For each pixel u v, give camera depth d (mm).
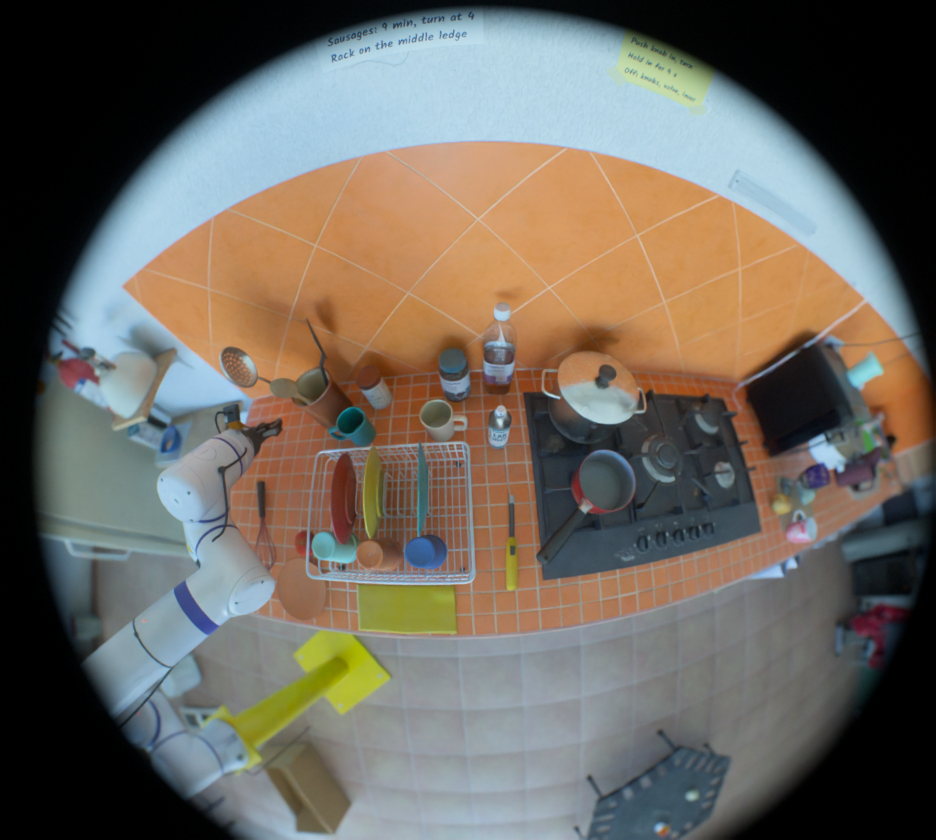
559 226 362
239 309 419
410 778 962
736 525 608
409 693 1191
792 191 160
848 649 928
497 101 170
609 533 614
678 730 1020
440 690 1205
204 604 242
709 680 1132
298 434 712
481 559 604
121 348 344
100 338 271
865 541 1085
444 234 375
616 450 667
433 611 560
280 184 220
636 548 599
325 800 721
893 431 686
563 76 128
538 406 728
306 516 630
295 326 518
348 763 969
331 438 706
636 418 668
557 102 166
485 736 1099
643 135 188
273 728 543
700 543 596
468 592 579
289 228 297
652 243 368
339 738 1038
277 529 615
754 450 701
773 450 655
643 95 129
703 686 1122
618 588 576
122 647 117
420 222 347
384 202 301
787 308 417
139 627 152
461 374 629
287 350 586
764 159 140
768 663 1098
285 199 246
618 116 170
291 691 761
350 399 748
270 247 317
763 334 536
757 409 702
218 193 187
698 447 668
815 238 214
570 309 558
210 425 708
